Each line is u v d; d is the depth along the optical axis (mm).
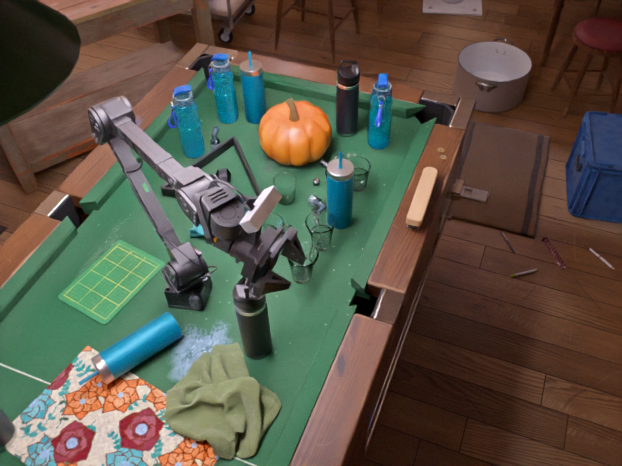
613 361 2351
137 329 1562
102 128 1332
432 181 1779
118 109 1326
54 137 3078
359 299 1763
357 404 1370
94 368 1484
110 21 2755
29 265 1660
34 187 3031
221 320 1575
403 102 2111
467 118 2042
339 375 1419
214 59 1947
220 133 2082
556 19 3448
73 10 2667
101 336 1551
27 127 3136
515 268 2662
